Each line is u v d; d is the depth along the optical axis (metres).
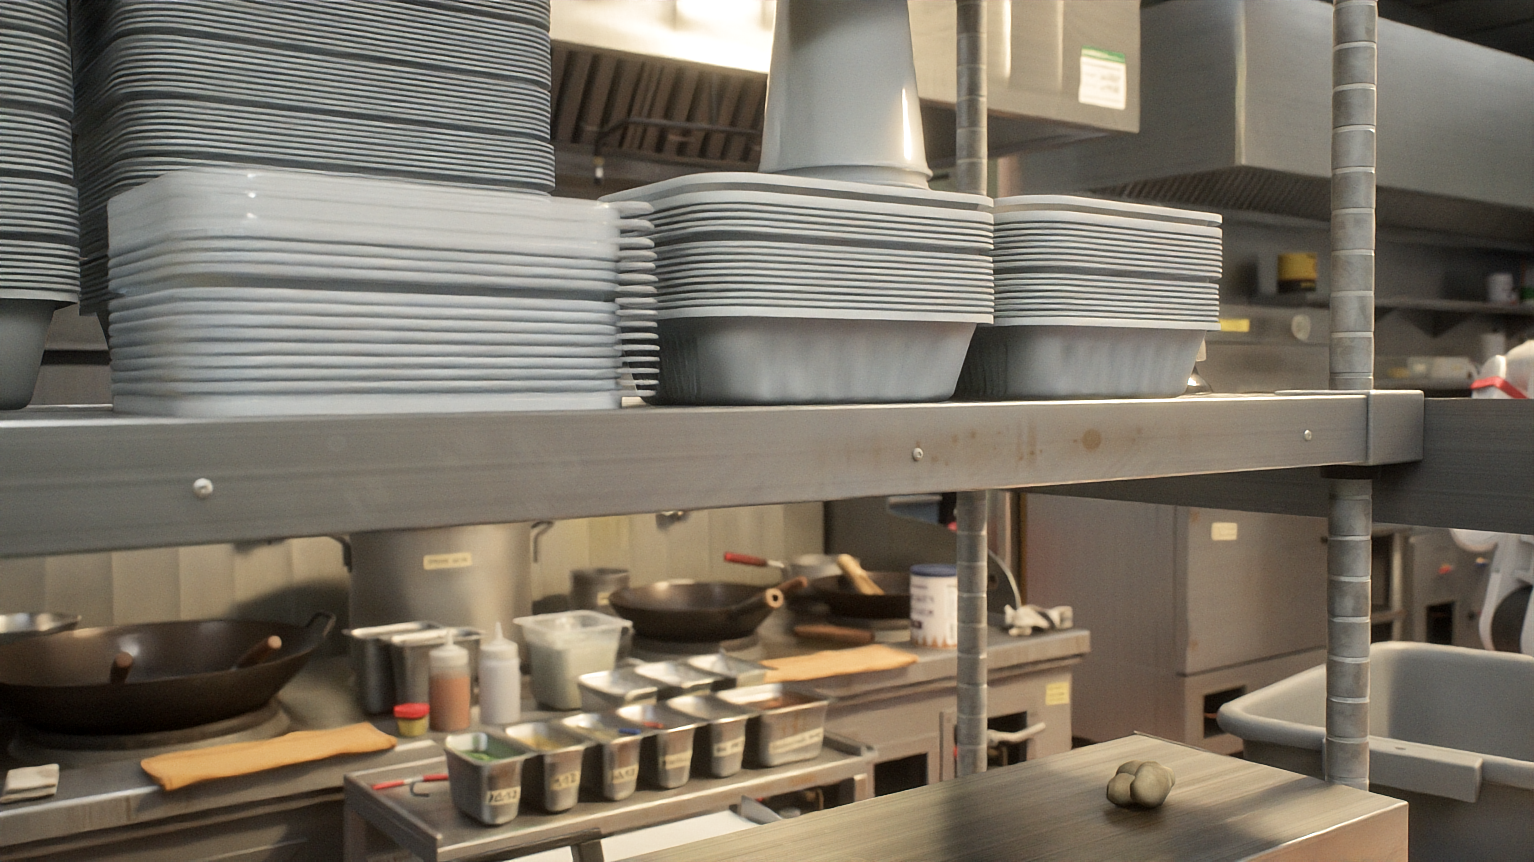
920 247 0.627
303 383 0.457
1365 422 0.811
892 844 0.736
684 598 3.215
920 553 3.623
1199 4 4.278
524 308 0.510
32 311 0.593
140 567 2.857
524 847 1.069
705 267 0.570
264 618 3.009
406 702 2.416
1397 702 1.575
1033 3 2.800
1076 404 0.661
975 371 0.722
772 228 0.573
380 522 0.458
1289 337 4.696
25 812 1.877
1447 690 1.554
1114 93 2.957
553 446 0.495
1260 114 4.213
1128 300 0.715
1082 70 2.895
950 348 0.646
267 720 2.366
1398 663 1.580
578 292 0.530
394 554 2.639
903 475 0.596
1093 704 4.730
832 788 2.890
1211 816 0.779
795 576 3.579
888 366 0.628
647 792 2.070
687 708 2.256
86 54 0.682
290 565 3.039
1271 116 4.247
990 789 0.834
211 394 0.446
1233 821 0.770
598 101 3.277
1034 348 0.690
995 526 4.987
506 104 0.718
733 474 0.543
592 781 2.043
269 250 0.450
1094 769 0.875
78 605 2.789
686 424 0.529
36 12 0.583
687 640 2.917
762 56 2.408
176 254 0.447
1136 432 0.687
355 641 2.497
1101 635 4.693
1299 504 0.917
